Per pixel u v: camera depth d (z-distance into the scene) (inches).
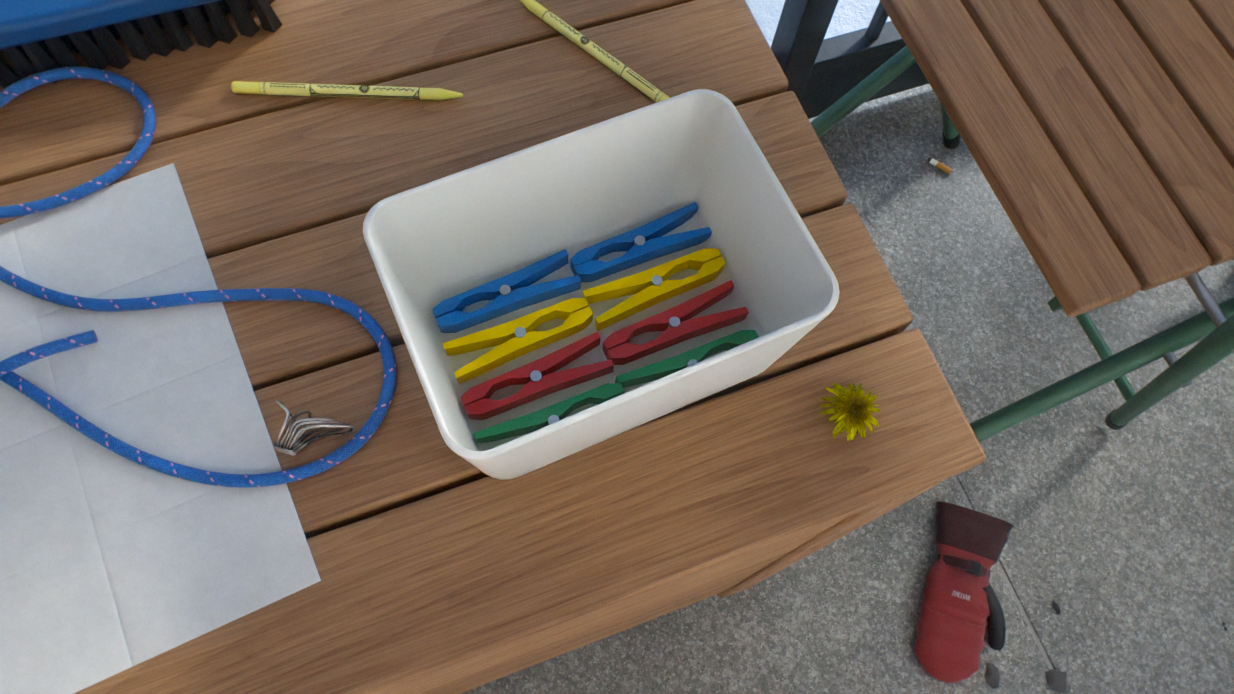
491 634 14.89
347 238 17.49
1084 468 39.48
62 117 18.22
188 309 16.78
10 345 16.35
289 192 17.81
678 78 19.29
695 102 15.27
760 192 15.04
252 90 18.45
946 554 37.10
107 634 14.59
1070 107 23.41
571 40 19.40
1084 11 24.67
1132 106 23.52
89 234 17.26
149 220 17.43
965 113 23.17
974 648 35.47
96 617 14.68
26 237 17.17
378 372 16.50
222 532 15.29
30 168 17.78
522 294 16.62
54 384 16.12
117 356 16.37
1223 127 23.41
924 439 16.51
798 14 36.15
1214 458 39.94
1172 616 37.24
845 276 17.69
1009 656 36.35
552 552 15.44
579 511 15.72
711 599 36.66
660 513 15.78
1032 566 37.76
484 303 16.94
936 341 41.44
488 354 16.15
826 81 42.42
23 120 18.16
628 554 15.48
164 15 17.96
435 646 14.78
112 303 16.49
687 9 20.01
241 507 15.46
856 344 17.48
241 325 16.72
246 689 14.40
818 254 14.05
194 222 17.47
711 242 17.48
